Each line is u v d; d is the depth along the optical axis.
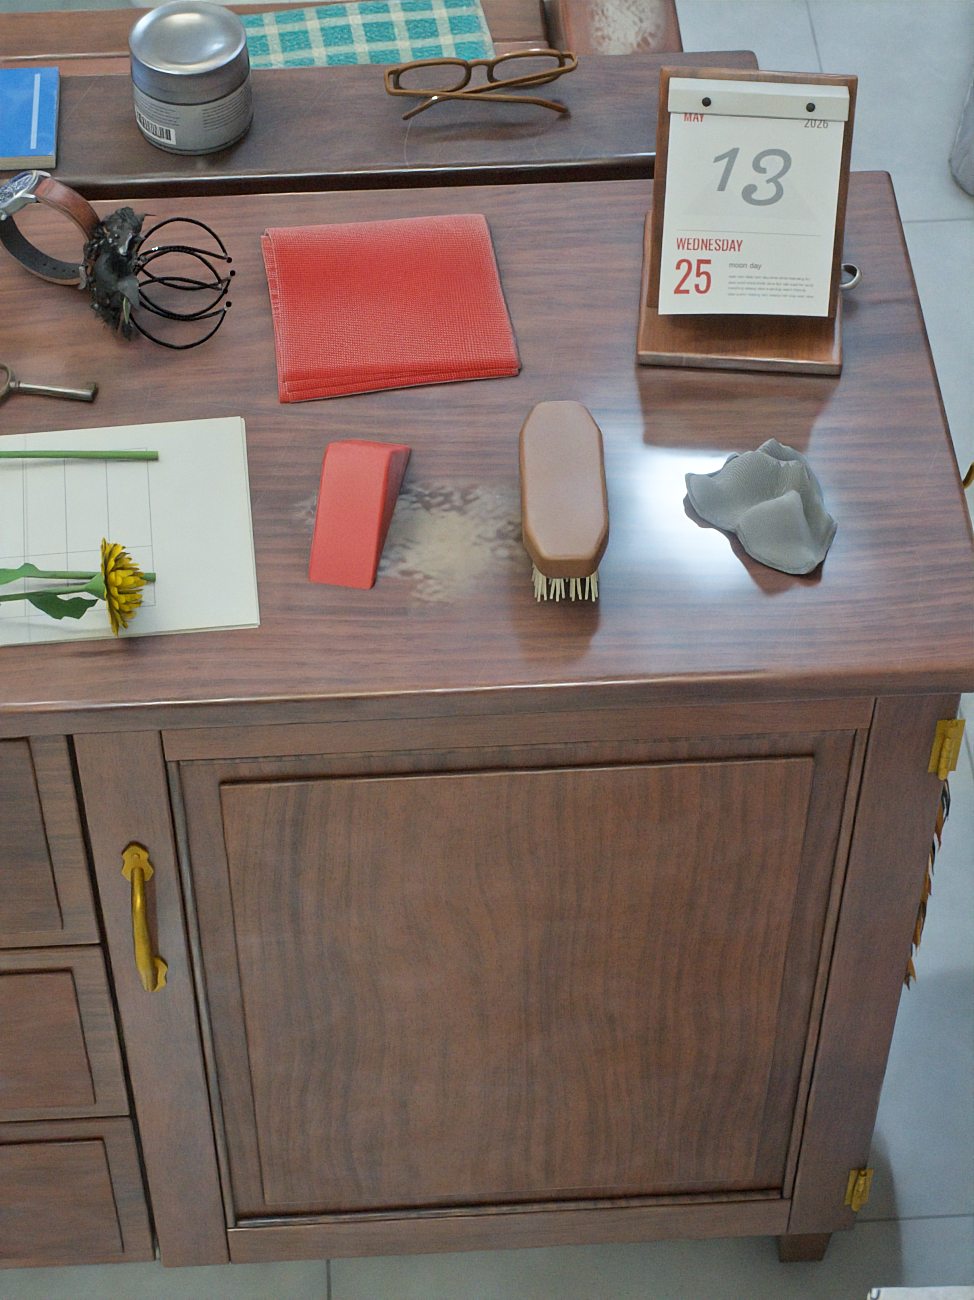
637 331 1.841
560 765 1.759
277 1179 2.102
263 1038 1.959
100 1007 1.913
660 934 1.894
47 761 1.713
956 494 1.749
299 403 1.799
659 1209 2.164
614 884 1.848
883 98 3.248
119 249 1.793
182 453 1.768
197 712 1.650
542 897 1.854
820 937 1.917
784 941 1.909
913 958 2.497
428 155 1.982
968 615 1.687
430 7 2.704
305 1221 2.149
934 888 2.545
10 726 1.650
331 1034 1.960
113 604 1.638
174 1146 2.053
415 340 1.827
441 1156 2.091
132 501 1.742
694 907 1.873
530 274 1.875
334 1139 2.064
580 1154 2.101
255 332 1.840
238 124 1.980
